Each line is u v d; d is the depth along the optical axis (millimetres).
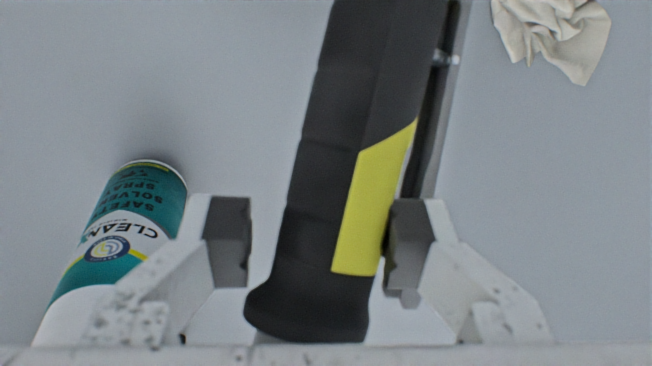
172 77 316
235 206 106
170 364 66
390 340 500
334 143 102
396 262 106
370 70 102
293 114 348
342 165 102
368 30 101
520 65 367
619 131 422
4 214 339
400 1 102
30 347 68
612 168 443
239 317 437
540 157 418
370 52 101
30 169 326
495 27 341
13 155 319
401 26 103
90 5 284
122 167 330
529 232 463
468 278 94
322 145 103
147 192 297
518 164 417
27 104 304
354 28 102
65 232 356
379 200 107
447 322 105
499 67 364
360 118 102
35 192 335
